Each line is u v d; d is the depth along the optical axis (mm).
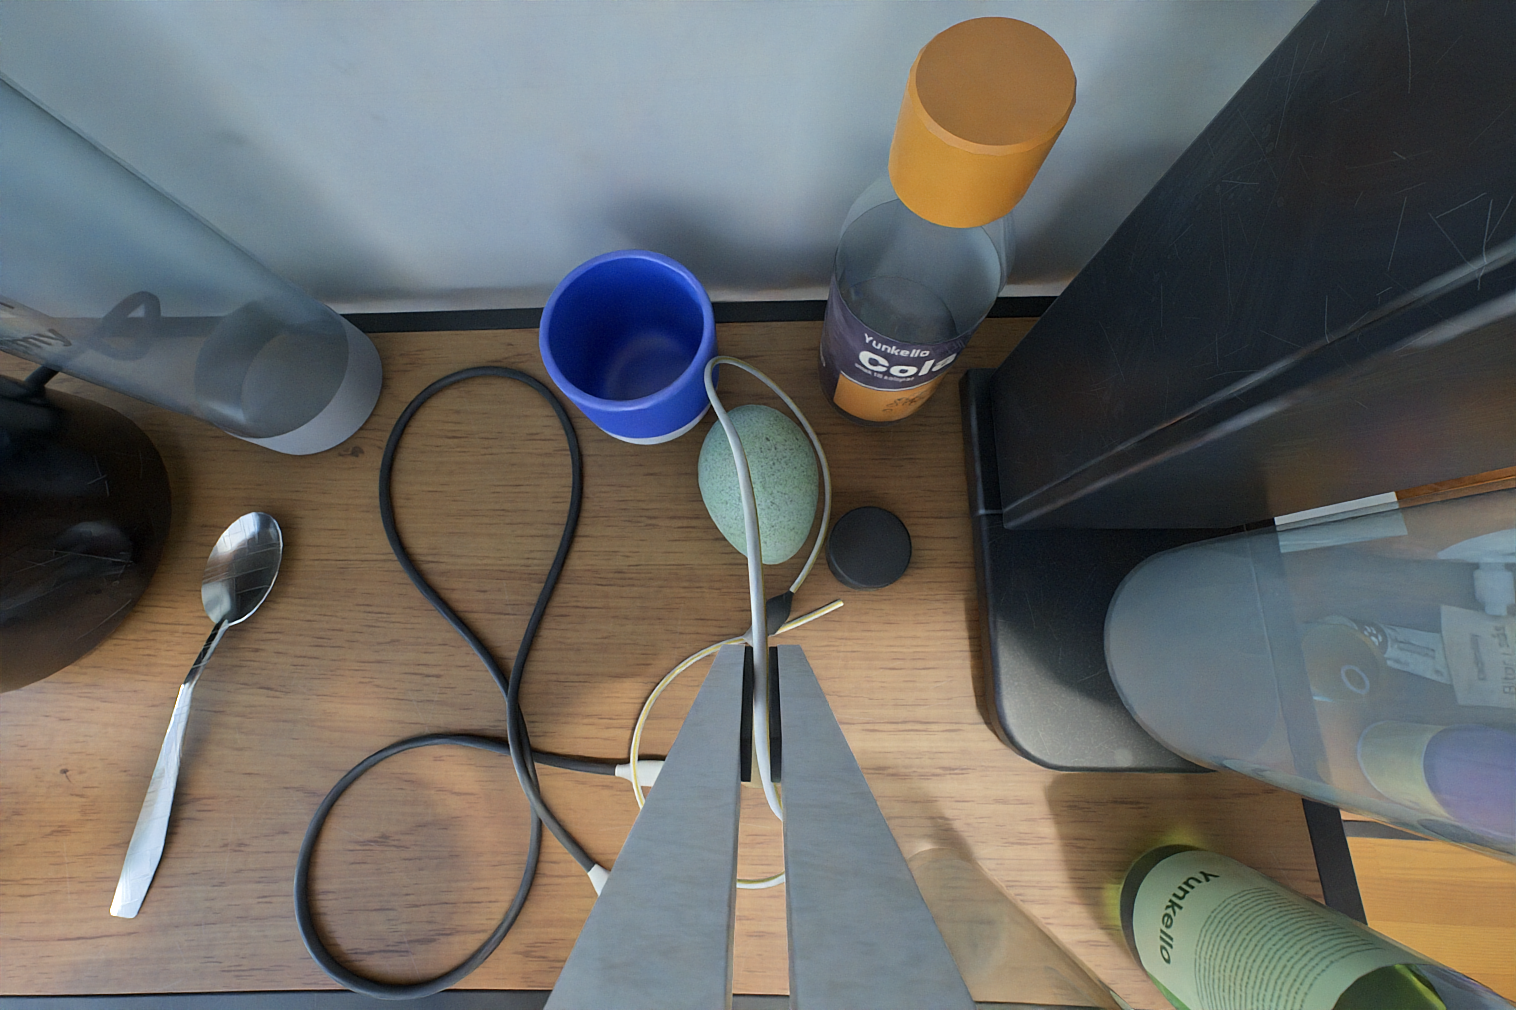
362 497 333
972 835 283
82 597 289
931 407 330
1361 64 117
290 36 213
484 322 354
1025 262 342
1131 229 186
